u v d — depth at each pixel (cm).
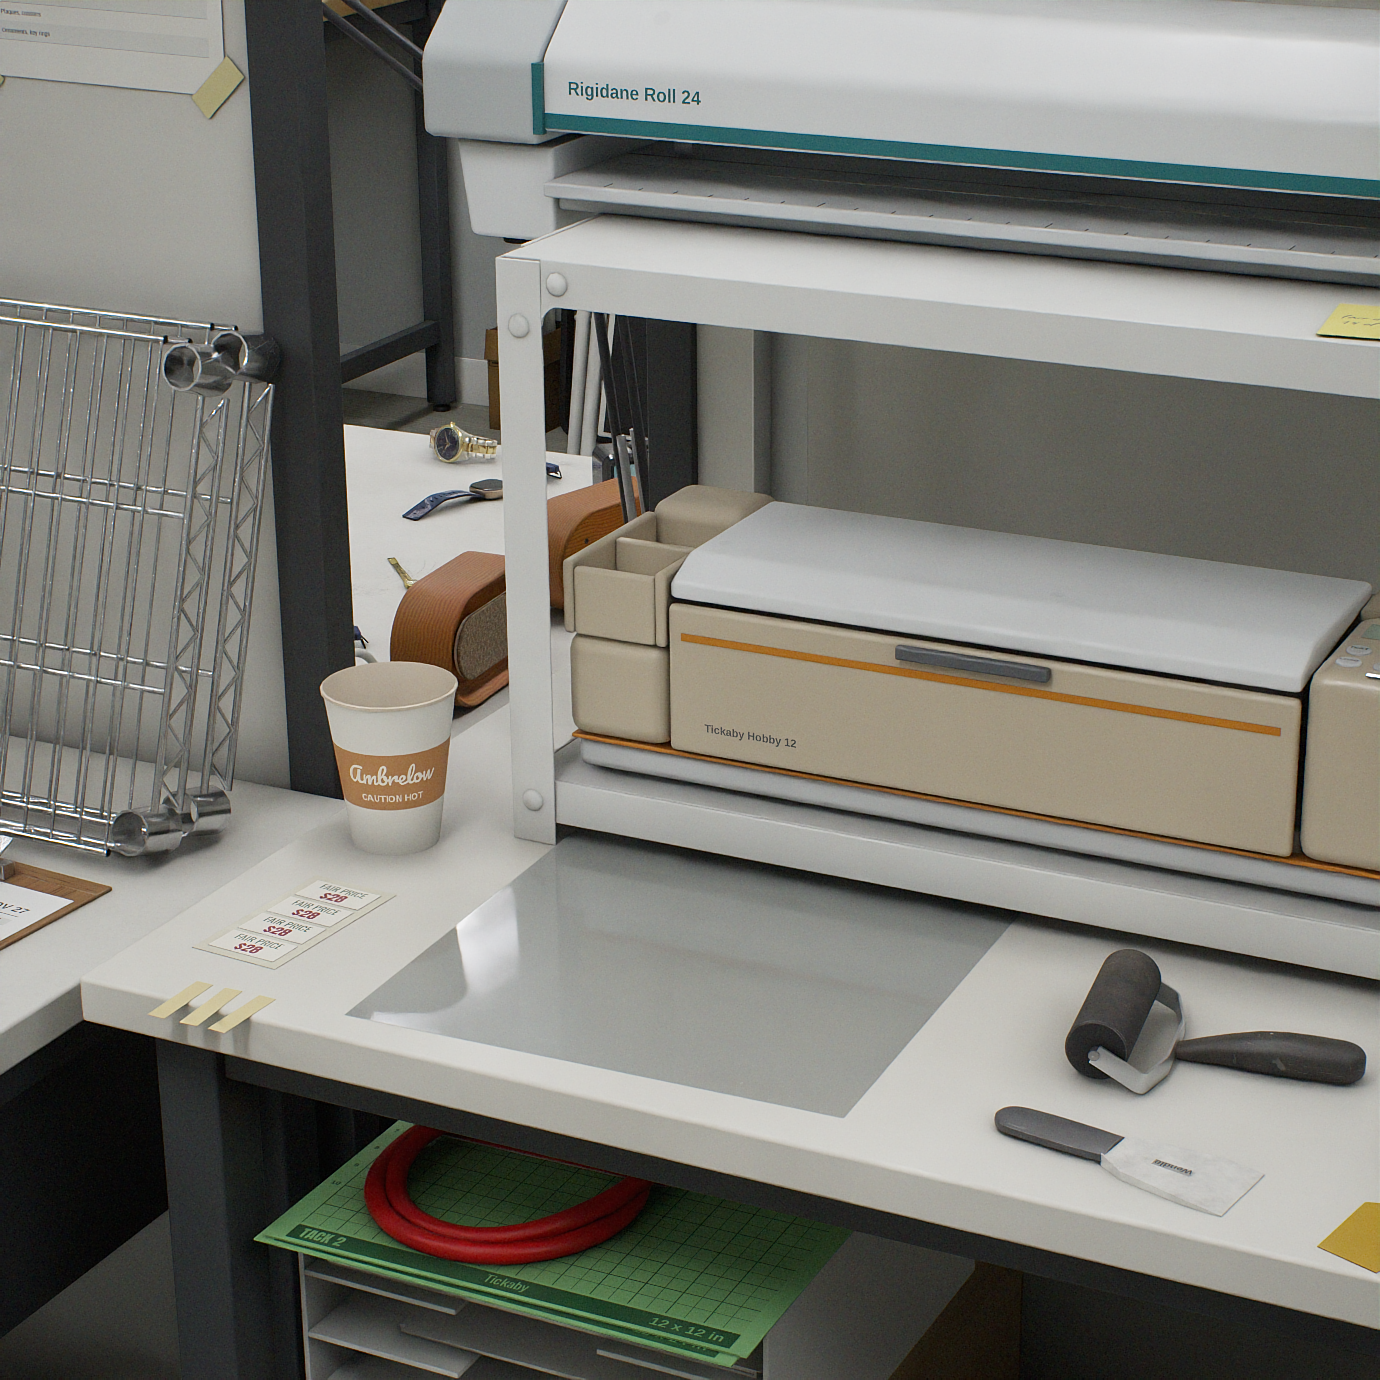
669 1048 179.2
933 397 235.2
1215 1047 175.9
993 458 234.5
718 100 196.7
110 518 228.4
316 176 211.6
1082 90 186.1
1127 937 192.8
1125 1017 174.6
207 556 212.6
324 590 220.6
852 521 205.8
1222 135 182.6
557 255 194.3
